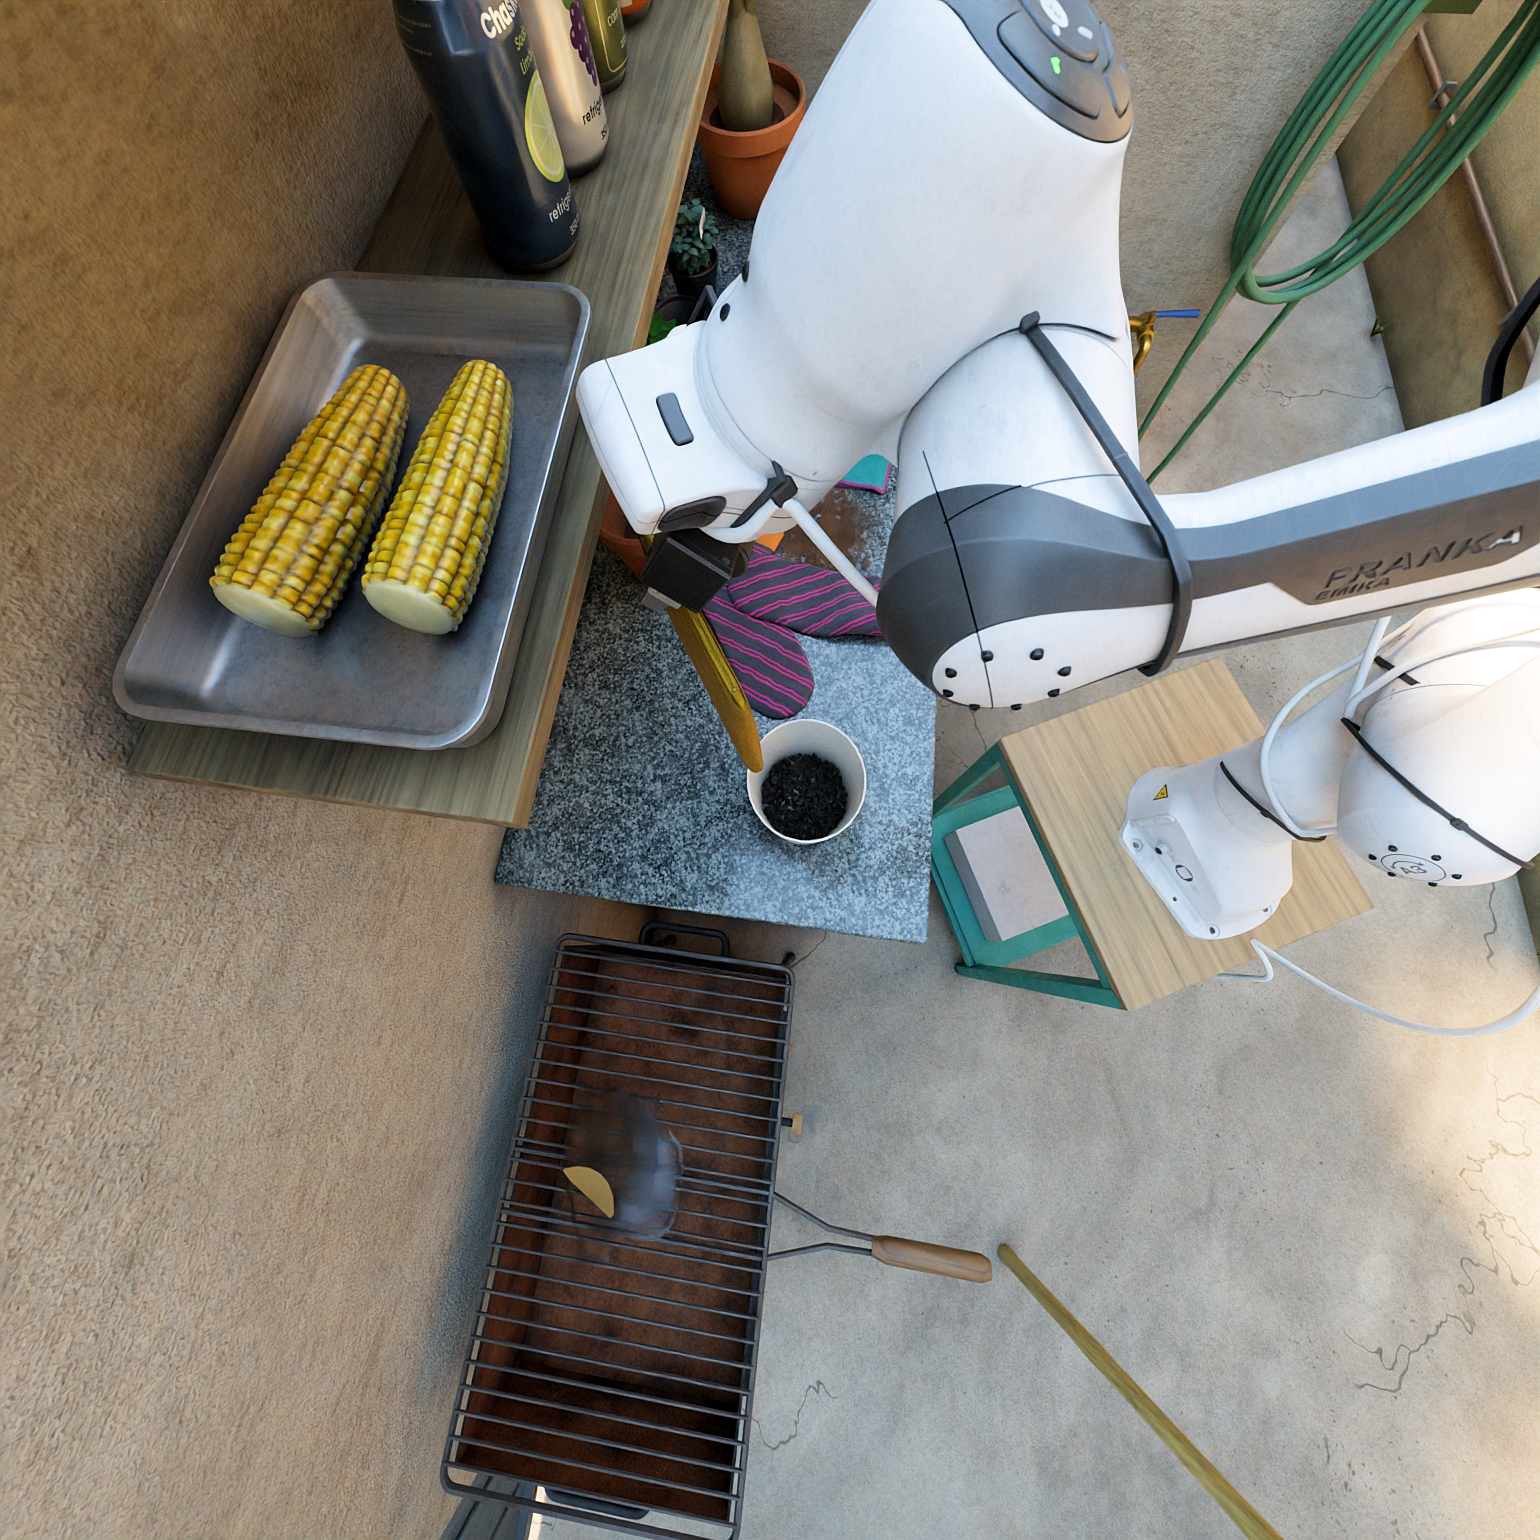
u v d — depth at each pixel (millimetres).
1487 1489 1103
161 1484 341
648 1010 826
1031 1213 1253
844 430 225
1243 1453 1128
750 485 242
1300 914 723
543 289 323
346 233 374
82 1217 287
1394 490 149
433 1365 629
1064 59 136
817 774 650
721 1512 563
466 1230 670
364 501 297
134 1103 305
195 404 298
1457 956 1378
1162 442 1846
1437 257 1788
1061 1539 1100
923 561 192
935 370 200
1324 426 1845
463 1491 561
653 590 341
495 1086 703
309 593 273
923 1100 1323
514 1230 650
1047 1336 1191
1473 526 148
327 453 287
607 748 683
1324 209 2134
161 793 301
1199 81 899
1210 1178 1262
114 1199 300
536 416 339
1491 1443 1122
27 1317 269
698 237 791
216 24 289
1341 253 2066
